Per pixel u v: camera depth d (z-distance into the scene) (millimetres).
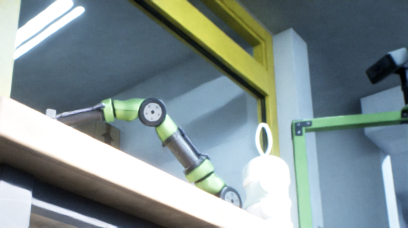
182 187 630
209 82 3182
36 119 483
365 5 2658
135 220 646
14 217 506
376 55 3043
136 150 3512
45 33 3185
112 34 3163
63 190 569
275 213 906
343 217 3659
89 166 521
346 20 2771
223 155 2965
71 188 568
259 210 928
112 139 3580
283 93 2775
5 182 506
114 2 2896
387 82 3299
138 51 3312
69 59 3430
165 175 610
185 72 3356
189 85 3300
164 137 1349
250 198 971
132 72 3538
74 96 3873
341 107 3613
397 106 3303
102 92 3800
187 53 3307
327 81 3320
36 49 3344
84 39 3222
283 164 978
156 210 625
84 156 519
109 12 2976
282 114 2747
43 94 3867
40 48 3331
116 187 558
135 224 645
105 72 3554
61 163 504
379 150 3592
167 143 1352
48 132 491
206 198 663
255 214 957
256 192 967
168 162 3267
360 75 3241
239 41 3089
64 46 3299
